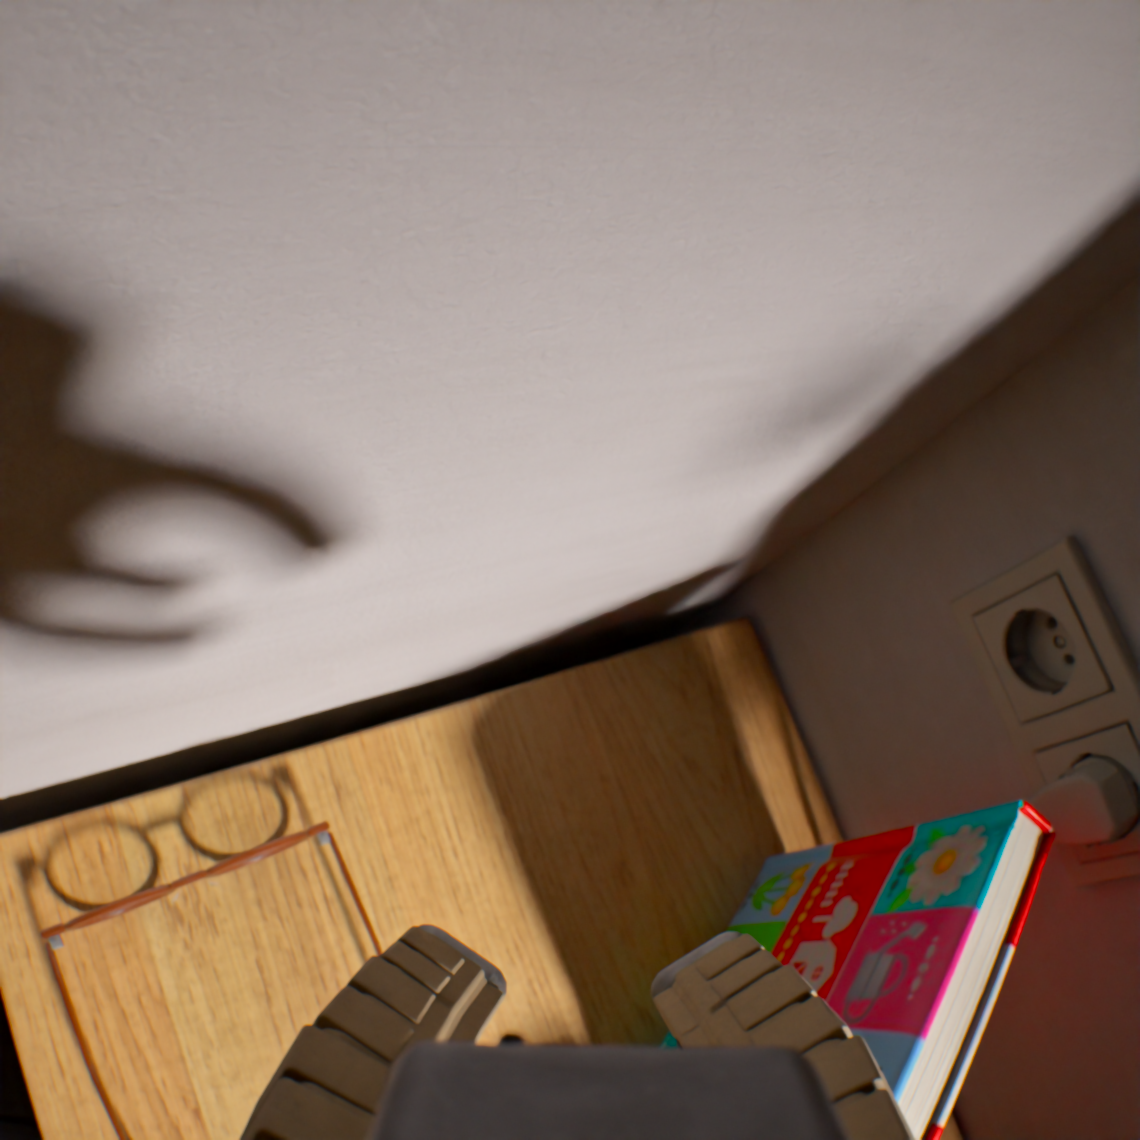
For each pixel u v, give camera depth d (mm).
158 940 407
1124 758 368
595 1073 60
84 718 356
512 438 267
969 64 172
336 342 189
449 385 225
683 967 171
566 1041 455
